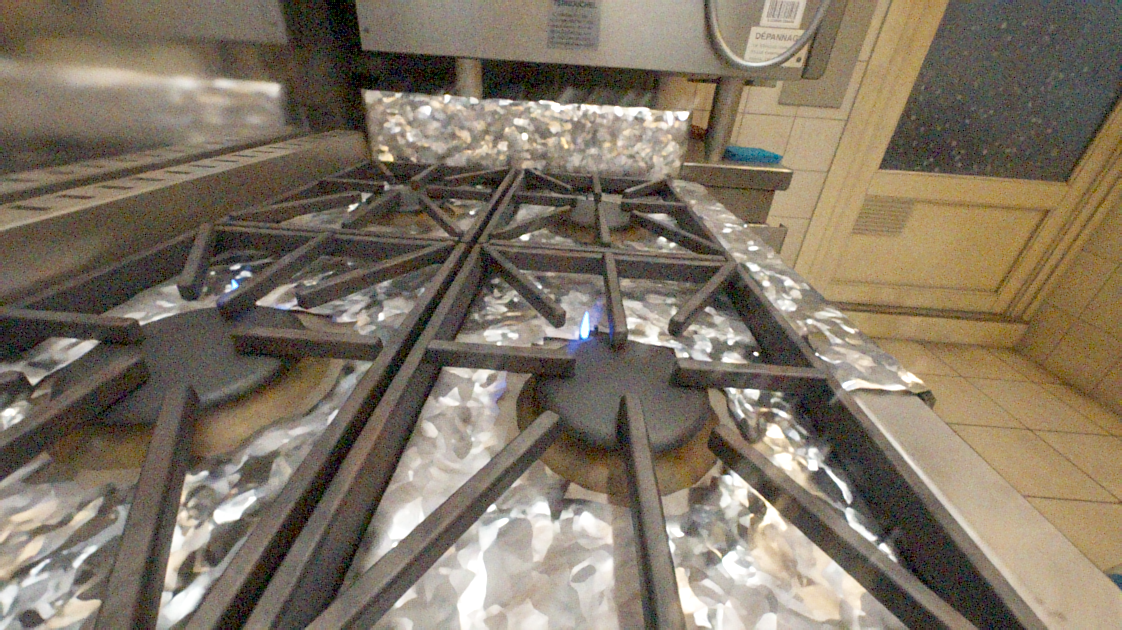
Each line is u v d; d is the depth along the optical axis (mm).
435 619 159
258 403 248
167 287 359
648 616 135
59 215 301
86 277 310
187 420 194
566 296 399
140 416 214
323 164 614
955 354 1916
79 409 198
